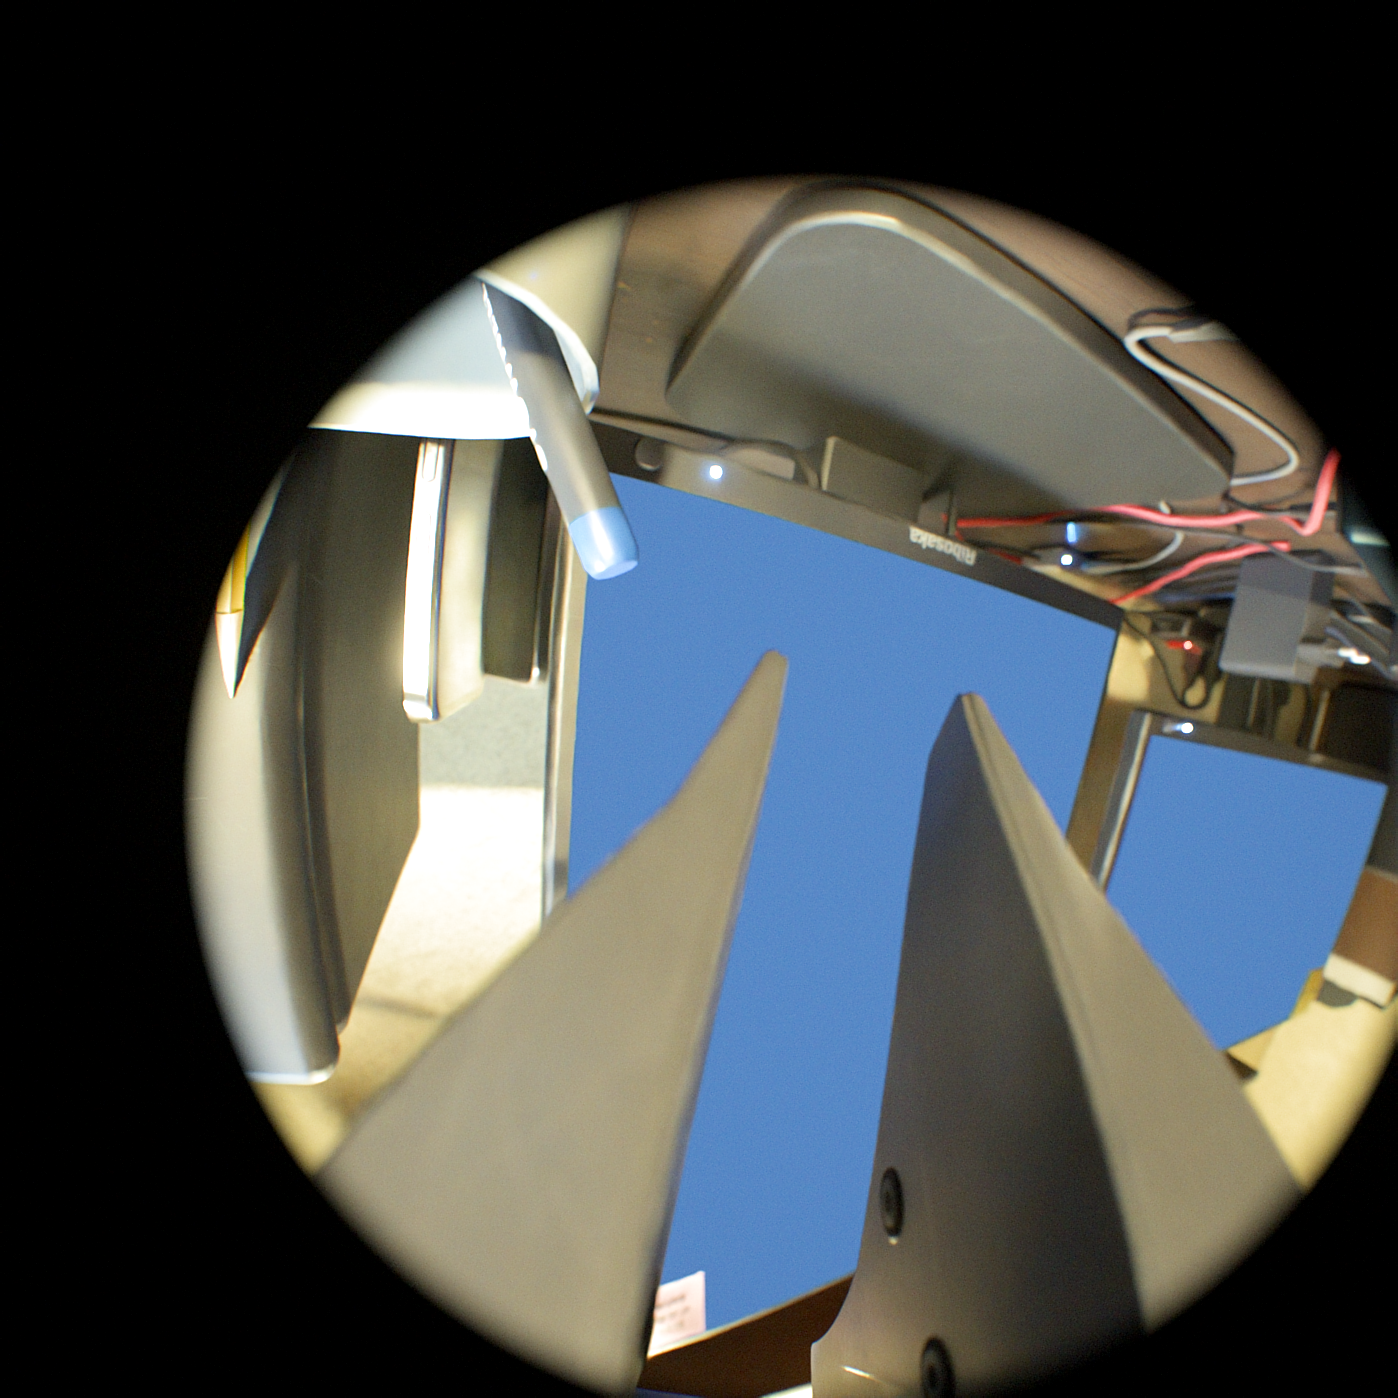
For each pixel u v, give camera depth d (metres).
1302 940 0.604
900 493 0.302
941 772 0.070
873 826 0.277
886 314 0.163
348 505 0.130
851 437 0.270
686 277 0.174
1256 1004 0.592
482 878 0.468
